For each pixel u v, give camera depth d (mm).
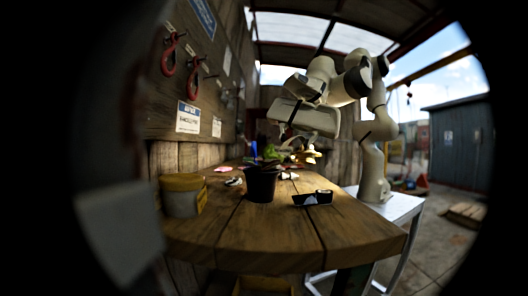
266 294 641
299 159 437
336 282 249
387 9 1549
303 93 445
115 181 70
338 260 189
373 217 274
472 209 1117
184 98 572
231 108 1151
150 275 71
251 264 186
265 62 4020
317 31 2599
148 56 73
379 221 253
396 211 517
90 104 68
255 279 673
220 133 1070
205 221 251
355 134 770
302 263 188
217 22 749
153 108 390
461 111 2534
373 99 700
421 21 1394
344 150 4078
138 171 77
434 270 687
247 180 379
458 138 2720
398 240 192
